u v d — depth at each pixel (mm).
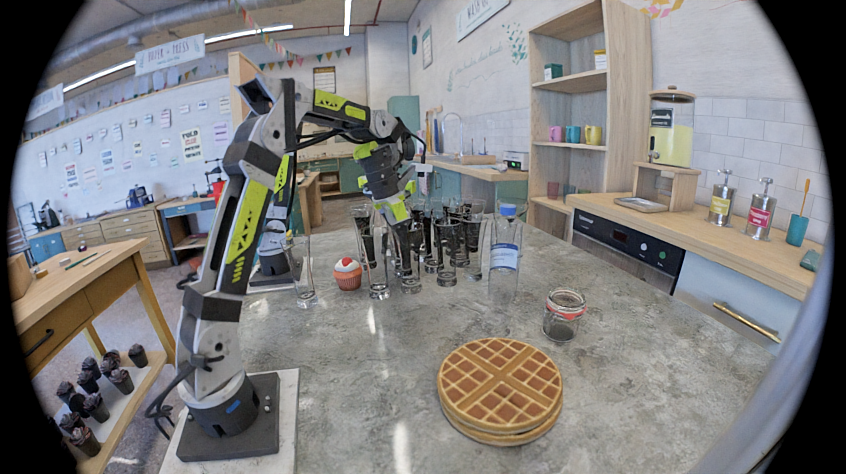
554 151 1603
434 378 415
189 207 2628
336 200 5795
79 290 533
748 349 328
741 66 560
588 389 355
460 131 3322
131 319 1676
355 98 5802
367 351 479
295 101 328
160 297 2052
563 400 346
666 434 249
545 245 917
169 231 2647
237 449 253
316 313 593
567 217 1767
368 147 521
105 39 2114
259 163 303
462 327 536
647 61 930
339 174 5759
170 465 218
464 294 653
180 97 2596
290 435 299
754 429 60
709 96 731
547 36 1351
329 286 710
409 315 583
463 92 3067
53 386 841
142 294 882
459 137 3381
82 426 490
